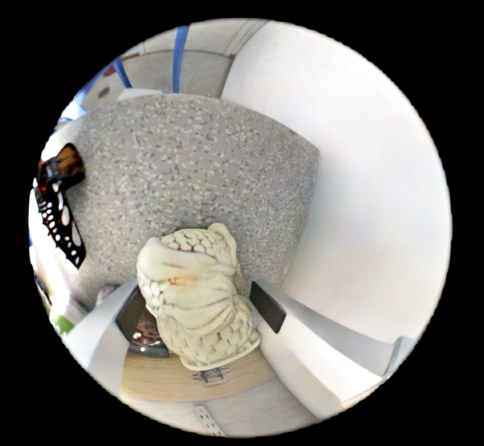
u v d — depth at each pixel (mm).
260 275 136
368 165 59
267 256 127
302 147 92
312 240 130
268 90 154
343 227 94
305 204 122
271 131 75
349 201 86
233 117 61
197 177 70
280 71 99
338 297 90
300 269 145
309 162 103
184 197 71
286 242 132
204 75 421
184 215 75
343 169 86
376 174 54
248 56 167
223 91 519
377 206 59
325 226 114
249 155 77
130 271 69
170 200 68
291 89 105
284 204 109
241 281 55
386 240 51
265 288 60
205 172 71
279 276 157
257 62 141
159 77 268
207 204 80
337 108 62
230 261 56
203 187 74
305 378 75
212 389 88
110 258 57
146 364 92
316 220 125
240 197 88
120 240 59
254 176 86
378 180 54
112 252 57
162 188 63
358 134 56
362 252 74
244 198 89
